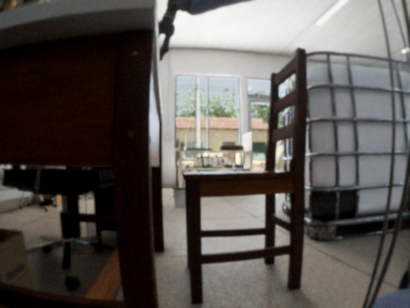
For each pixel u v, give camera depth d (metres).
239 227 2.044
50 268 0.992
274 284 0.956
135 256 0.416
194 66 6.408
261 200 3.669
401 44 5.038
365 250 1.201
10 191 2.272
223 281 1.019
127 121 0.426
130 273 0.413
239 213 2.685
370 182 1.490
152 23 0.419
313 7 4.273
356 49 5.867
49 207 2.691
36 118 0.411
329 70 1.530
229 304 0.812
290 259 0.904
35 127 0.410
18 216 1.995
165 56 6.309
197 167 4.514
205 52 6.470
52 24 0.365
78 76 0.427
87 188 0.896
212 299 0.855
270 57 6.739
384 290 0.722
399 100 1.489
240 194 0.869
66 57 0.424
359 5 3.888
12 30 0.344
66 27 0.386
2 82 0.399
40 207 2.628
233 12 4.706
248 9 4.574
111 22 0.398
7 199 2.192
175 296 0.875
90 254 1.279
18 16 0.333
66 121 0.420
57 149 0.415
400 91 1.457
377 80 1.513
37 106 0.412
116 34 0.441
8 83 0.401
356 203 1.476
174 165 6.216
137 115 0.429
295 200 0.899
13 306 0.375
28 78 0.410
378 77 1.516
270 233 1.195
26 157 0.404
